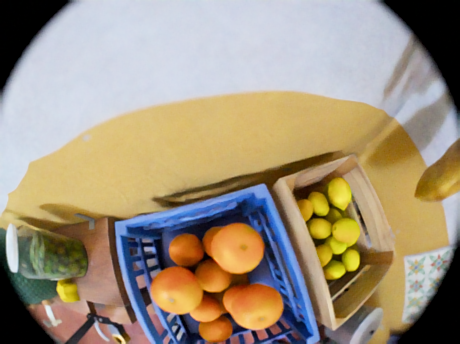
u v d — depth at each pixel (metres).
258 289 0.142
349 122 0.218
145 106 0.098
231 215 0.344
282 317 0.191
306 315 0.120
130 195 0.223
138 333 0.499
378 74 0.090
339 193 0.235
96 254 0.211
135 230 0.201
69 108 0.057
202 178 0.255
